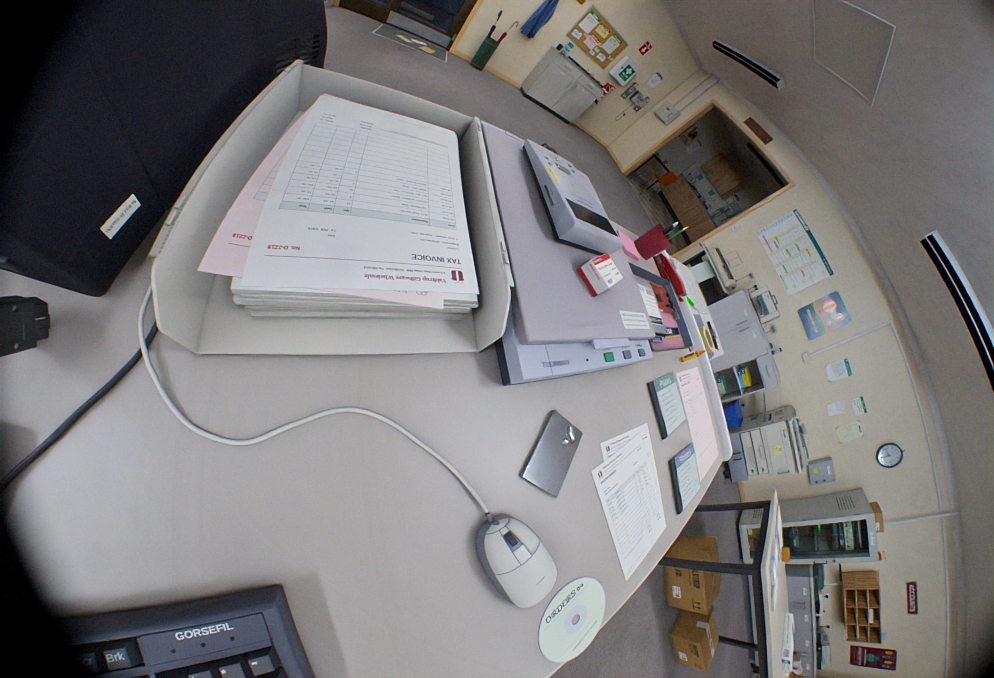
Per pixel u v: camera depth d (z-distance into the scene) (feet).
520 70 9.616
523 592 0.533
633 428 1.349
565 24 7.590
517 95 9.742
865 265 5.284
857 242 5.464
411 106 0.947
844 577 3.732
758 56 4.796
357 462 0.550
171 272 0.239
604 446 1.154
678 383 1.952
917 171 1.991
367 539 0.466
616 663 2.275
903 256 3.466
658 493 1.269
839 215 5.916
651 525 1.122
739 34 4.674
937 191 1.708
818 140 5.041
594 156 12.087
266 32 0.336
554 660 0.514
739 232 9.471
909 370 3.897
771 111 6.775
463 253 0.844
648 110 12.702
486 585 0.576
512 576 0.548
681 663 2.840
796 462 5.643
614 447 1.194
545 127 9.574
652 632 2.948
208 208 0.329
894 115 1.869
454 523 0.632
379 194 0.708
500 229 0.871
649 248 2.422
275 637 0.179
